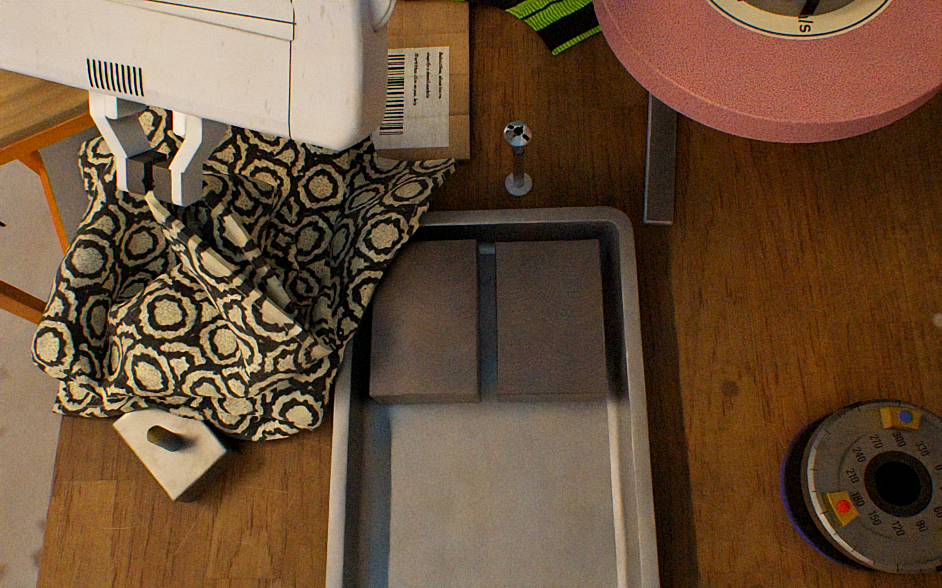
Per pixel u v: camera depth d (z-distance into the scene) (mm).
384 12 294
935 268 449
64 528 438
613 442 427
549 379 415
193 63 307
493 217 444
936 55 361
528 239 460
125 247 437
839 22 369
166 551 430
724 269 457
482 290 459
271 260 435
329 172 455
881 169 469
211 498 437
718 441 428
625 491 413
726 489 420
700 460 426
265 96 305
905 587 400
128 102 339
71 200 1182
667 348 445
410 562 416
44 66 323
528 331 424
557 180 481
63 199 1183
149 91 316
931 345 436
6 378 1370
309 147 454
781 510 415
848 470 374
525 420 434
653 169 474
